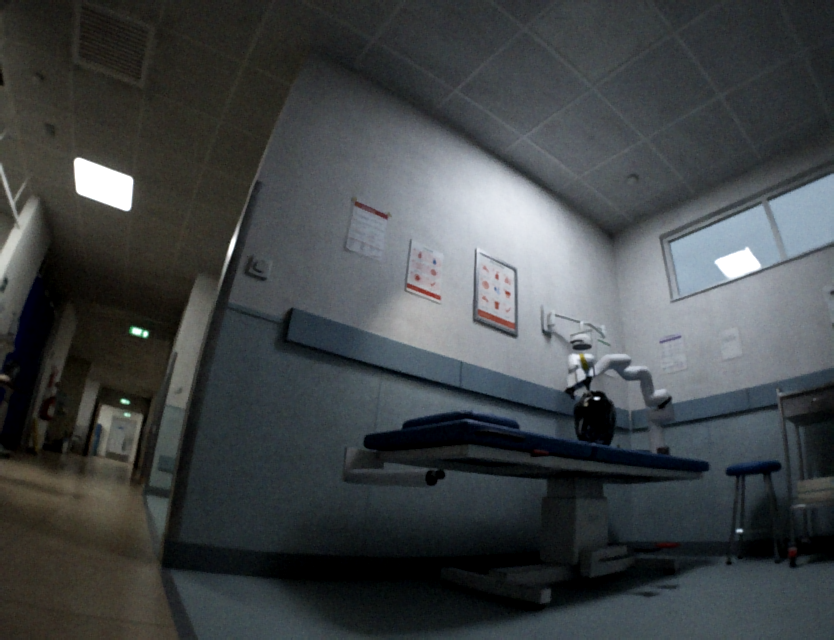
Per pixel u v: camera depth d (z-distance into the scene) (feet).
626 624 3.385
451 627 3.416
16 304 12.545
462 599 4.586
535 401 8.201
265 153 6.500
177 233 14.006
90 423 42.208
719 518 7.668
